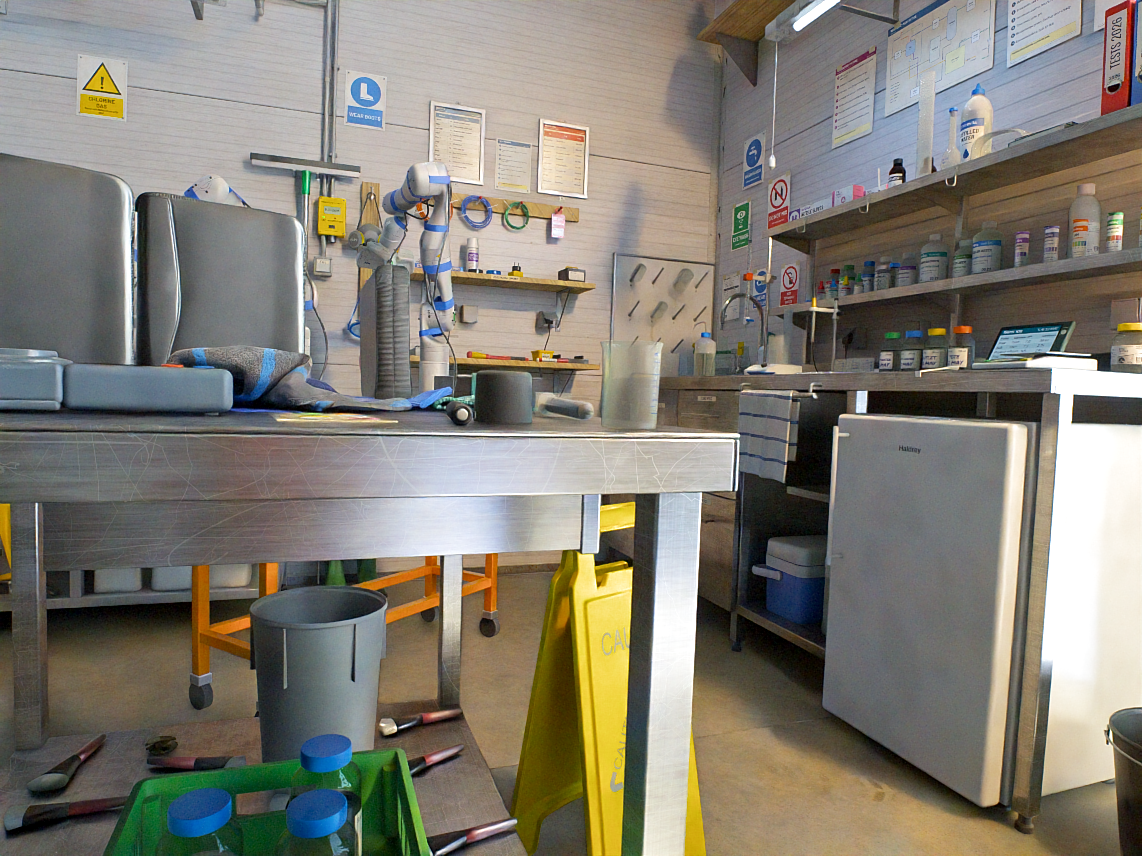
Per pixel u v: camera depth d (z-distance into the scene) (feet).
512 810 3.909
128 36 8.441
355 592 3.837
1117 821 4.560
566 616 3.897
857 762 5.279
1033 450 4.400
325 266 9.216
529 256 10.301
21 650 3.458
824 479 7.864
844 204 7.385
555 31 10.228
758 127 10.241
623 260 10.738
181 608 8.329
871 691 5.372
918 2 7.468
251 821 2.716
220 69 8.803
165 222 2.811
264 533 1.966
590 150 10.518
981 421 4.616
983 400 6.442
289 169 8.978
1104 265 5.012
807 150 9.199
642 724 1.619
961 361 5.920
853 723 5.545
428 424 1.507
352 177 9.254
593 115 10.501
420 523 2.111
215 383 1.559
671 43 10.856
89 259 2.486
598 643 3.633
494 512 2.186
